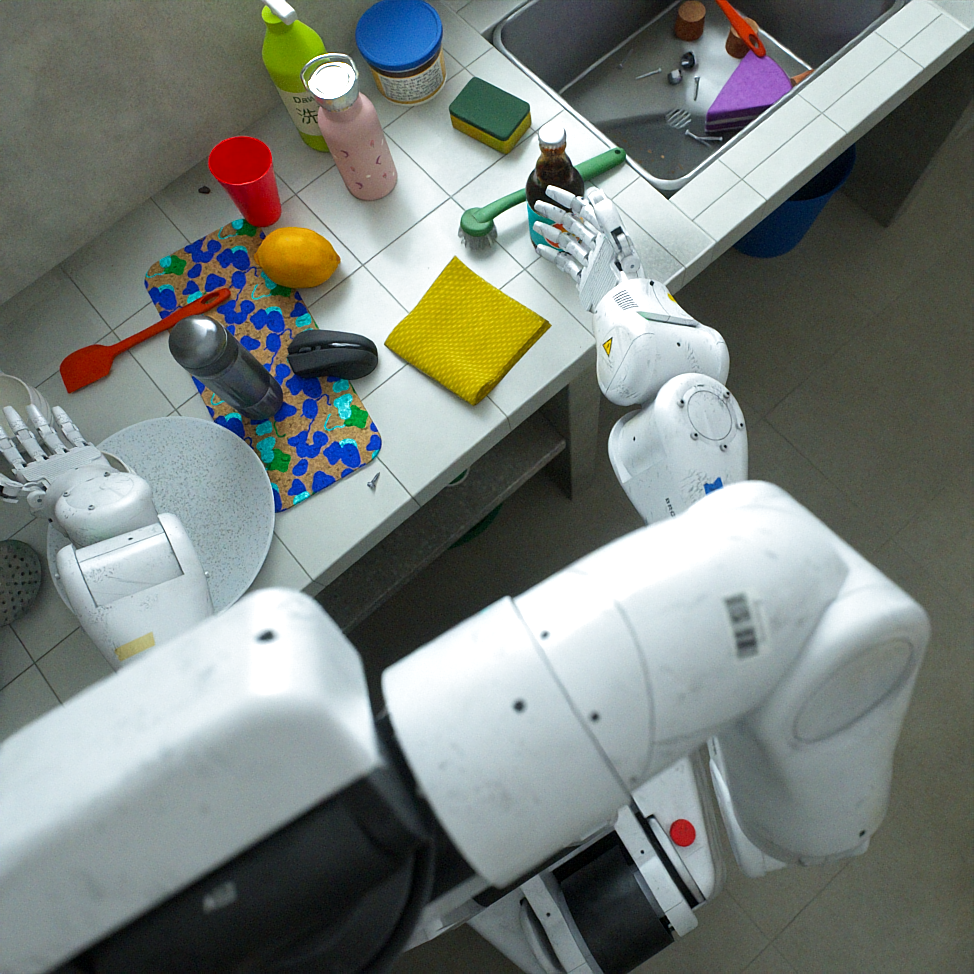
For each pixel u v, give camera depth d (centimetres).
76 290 94.2
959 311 174.4
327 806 23.0
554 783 26.2
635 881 105.1
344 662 25.3
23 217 87.7
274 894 22.6
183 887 22.7
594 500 167.5
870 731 33.6
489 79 99.2
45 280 94.9
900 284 177.1
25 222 88.4
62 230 92.3
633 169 94.5
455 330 89.0
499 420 86.2
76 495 63.0
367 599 122.1
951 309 174.6
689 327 62.1
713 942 142.9
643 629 27.2
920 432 167.2
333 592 122.7
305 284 88.7
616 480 168.4
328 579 85.8
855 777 35.0
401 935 26.8
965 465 164.6
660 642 27.0
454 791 25.8
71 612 83.2
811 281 178.7
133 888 20.7
